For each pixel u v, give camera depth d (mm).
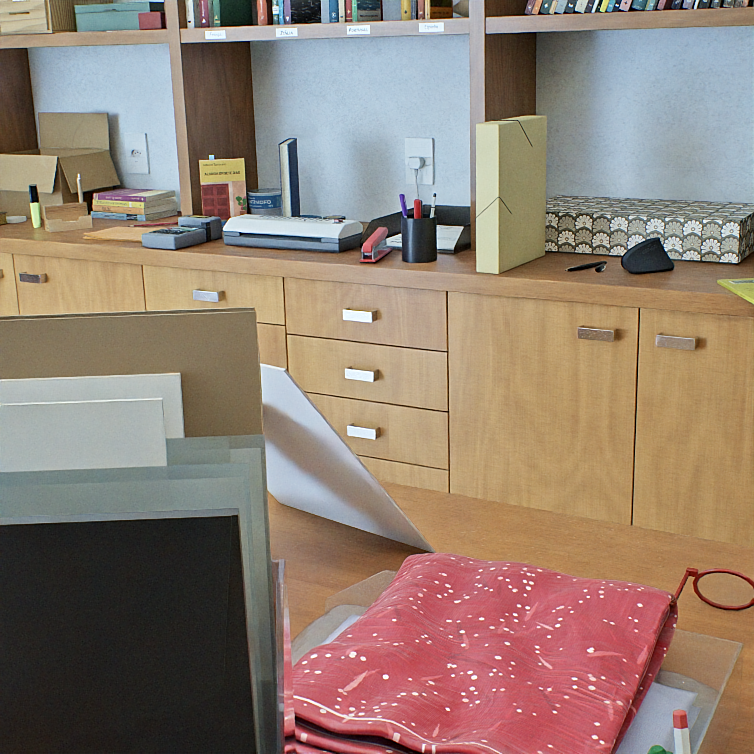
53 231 3184
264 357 2805
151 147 3504
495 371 2505
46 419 419
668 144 2743
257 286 2760
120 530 379
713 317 2242
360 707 713
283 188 2926
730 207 2620
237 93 3210
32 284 3128
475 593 862
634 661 779
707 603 994
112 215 3386
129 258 2908
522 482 2544
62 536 380
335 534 1163
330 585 1055
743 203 2673
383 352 2634
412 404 2632
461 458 2605
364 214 3200
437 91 2998
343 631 823
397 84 3049
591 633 796
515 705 719
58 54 3588
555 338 2416
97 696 402
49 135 3636
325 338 2707
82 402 418
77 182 3230
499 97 2676
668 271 2422
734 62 2623
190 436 459
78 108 3605
